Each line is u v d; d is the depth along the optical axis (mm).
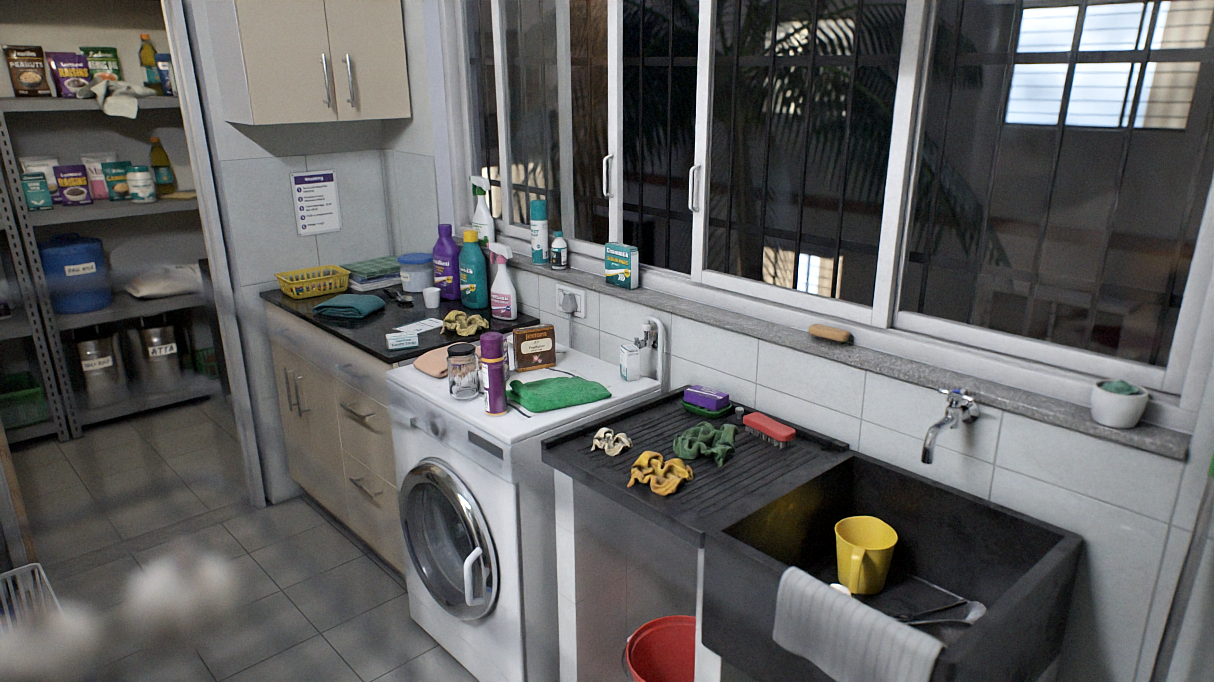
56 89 3725
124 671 355
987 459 1684
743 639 1577
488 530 2117
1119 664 1588
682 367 2280
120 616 2661
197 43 2750
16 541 2738
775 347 2021
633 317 2384
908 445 1810
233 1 2555
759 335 2032
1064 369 1647
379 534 2755
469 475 2107
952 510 1739
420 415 282
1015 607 1383
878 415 1849
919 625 1690
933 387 1720
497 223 2974
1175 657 1513
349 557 2950
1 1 3657
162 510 3273
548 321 2698
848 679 163
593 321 2524
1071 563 1554
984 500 1700
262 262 3041
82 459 3695
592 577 2071
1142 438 1454
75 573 2885
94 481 477
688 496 1728
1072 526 1591
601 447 1915
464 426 268
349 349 2595
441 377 2283
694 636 2209
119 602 2730
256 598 2735
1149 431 1476
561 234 2589
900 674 1317
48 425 3805
